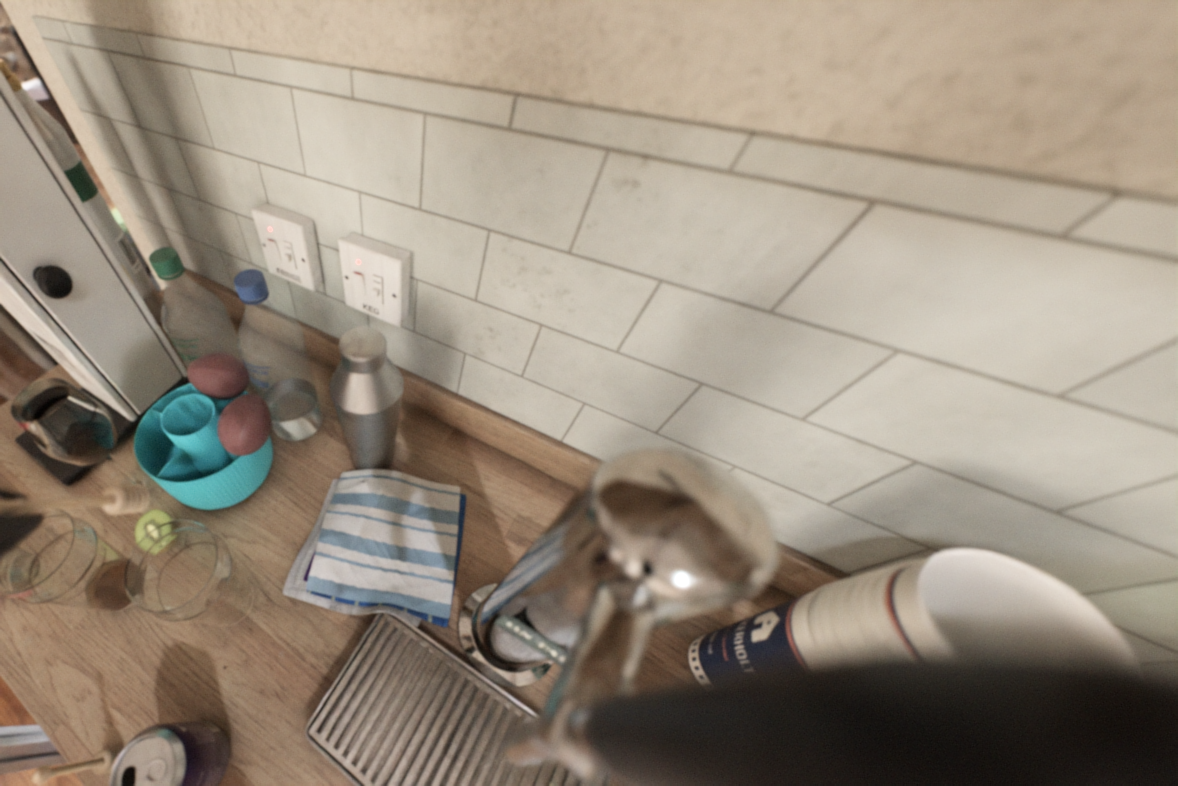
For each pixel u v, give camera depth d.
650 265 0.315
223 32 0.391
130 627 0.488
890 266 0.242
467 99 0.307
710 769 0.072
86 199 0.589
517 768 0.373
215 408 0.495
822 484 0.359
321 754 0.410
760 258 0.274
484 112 0.306
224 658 0.463
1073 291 0.211
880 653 0.053
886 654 0.052
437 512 0.534
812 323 0.283
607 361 0.394
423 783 0.372
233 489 0.511
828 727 0.052
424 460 0.581
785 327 0.293
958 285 0.232
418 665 0.423
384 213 0.422
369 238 0.455
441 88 0.311
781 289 0.279
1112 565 0.282
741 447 0.378
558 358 0.425
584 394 0.438
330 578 0.485
